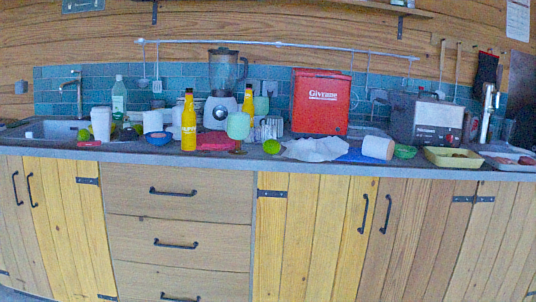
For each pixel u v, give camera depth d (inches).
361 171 48.22
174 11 66.98
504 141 74.57
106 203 50.62
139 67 69.64
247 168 48.03
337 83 56.46
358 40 68.81
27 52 68.17
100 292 55.67
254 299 55.51
